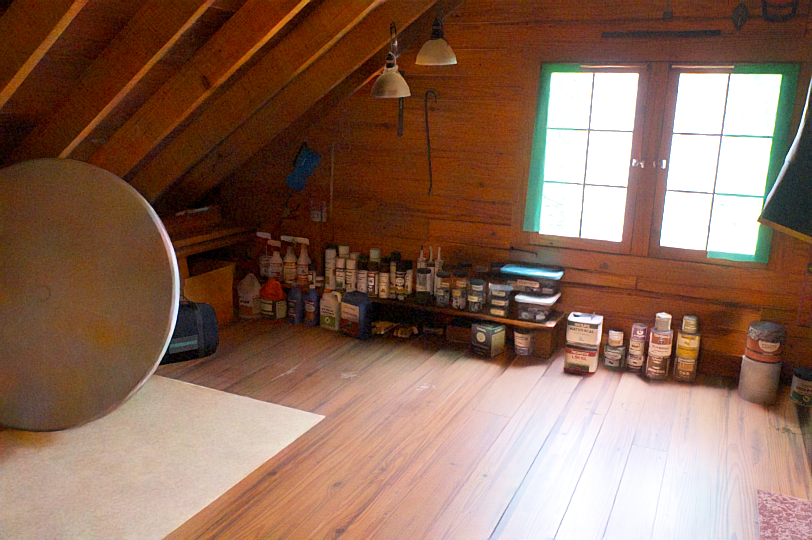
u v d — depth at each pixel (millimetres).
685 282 3545
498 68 3723
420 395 3208
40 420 2730
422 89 3933
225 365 3504
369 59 3981
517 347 3767
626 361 3711
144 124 3208
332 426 2878
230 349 3730
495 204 3891
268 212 4573
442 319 4188
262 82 3433
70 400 2722
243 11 2851
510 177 3830
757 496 2434
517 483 2481
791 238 3281
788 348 3404
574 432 2883
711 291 3501
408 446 2727
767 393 3194
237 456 2604
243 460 2576
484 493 2411
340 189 4301
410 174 4076
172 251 2746
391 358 3662
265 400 3109
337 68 3759
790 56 3128
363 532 2175
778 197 2856
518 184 3792
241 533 2152
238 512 2268
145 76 2956
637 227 3571
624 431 2905
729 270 3426
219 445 2683
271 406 3036
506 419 2986
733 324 3488
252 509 2280
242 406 3028
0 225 2805
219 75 2970
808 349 3367
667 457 2697
